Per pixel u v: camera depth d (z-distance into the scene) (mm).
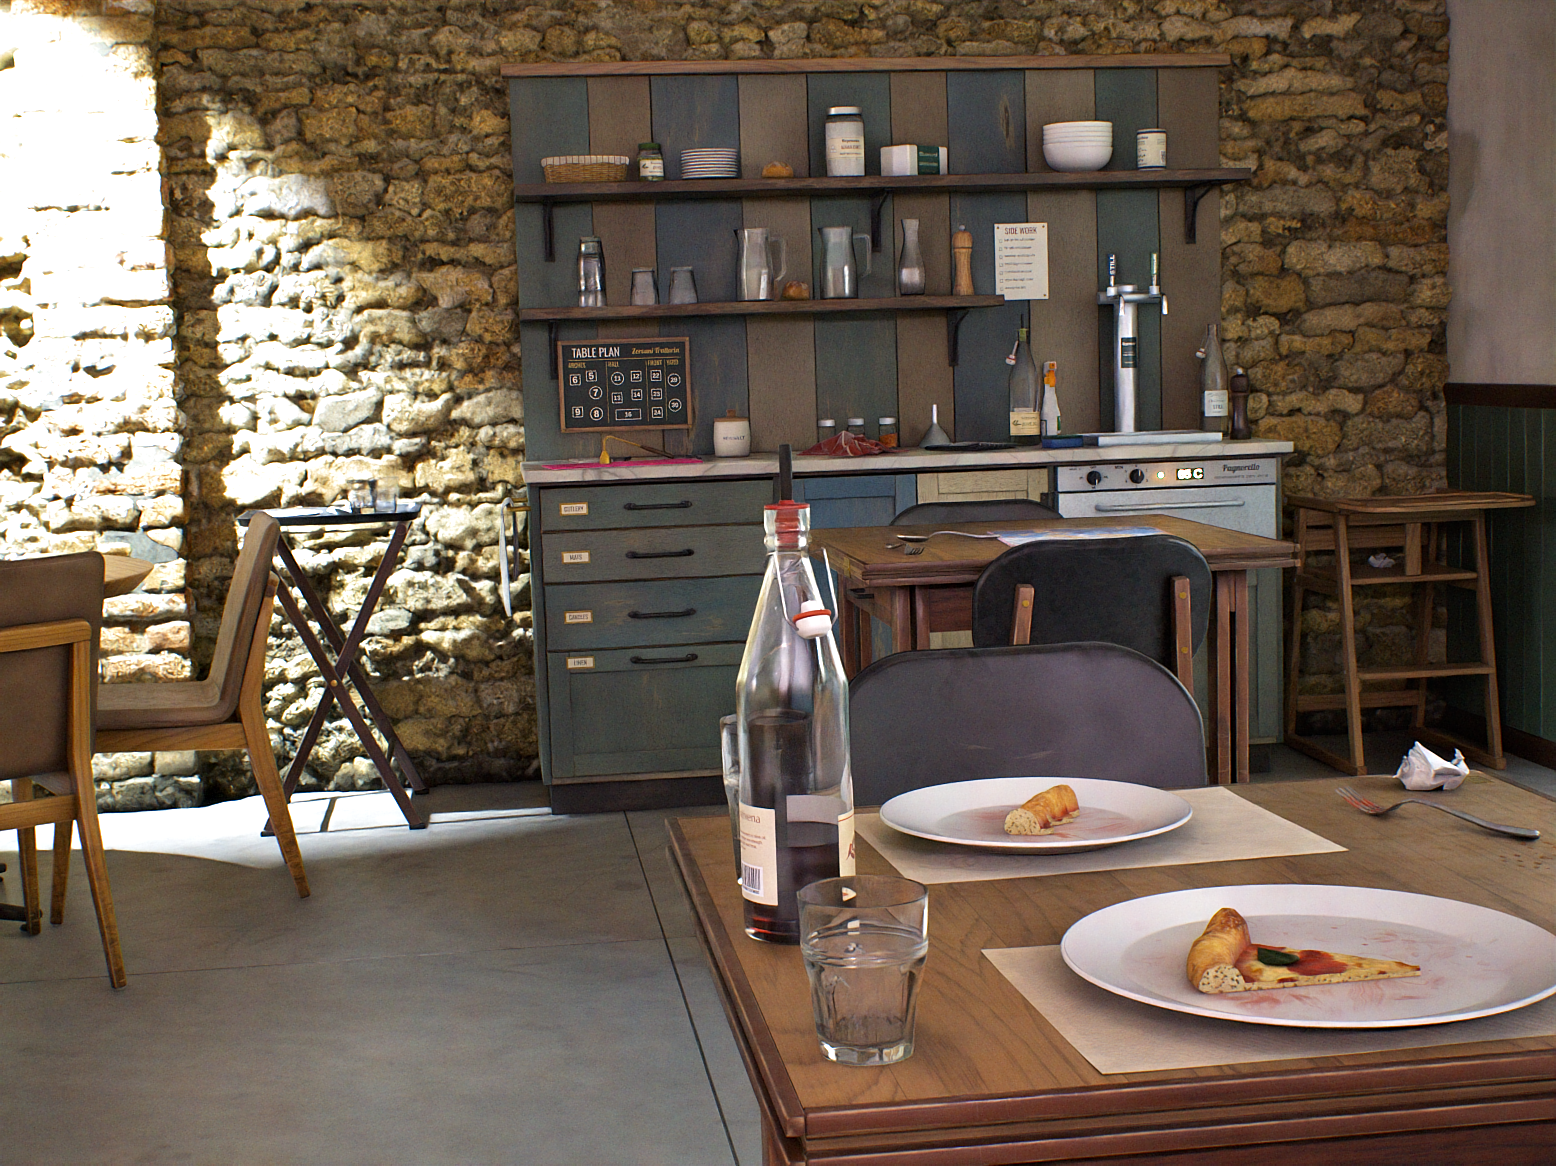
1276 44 6139
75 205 5622
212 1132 3342
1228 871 1721
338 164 5799
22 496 5802
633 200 5857
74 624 4049
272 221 5809
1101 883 1696
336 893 4834
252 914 4672
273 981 4156
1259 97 6135
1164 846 1812
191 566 5848
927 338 6007
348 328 5850
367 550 5927
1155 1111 1247
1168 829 1781
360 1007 3969
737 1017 1469
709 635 5524
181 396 5803
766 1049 1318
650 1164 3150
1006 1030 1340
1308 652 6324
